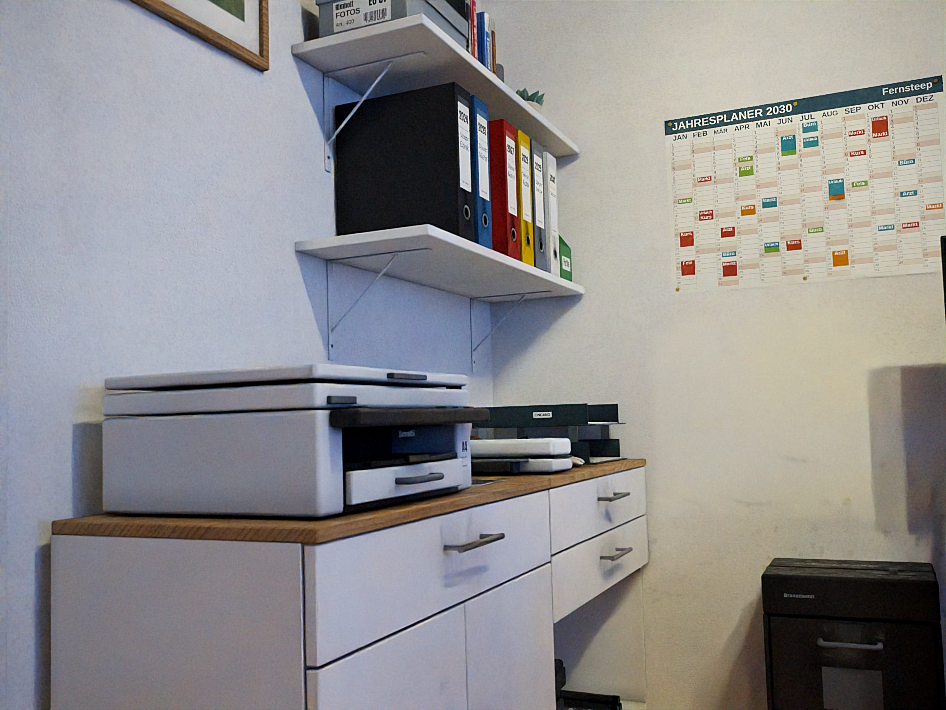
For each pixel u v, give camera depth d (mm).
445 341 2361
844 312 2242
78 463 1268
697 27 2430
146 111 1425
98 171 1330
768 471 2299
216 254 1558
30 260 1214
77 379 1274
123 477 1213
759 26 2362
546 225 2279
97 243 1321
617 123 2510
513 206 2056
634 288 2467
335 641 1038
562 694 2352
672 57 2454
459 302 2454
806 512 2256
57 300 1250
